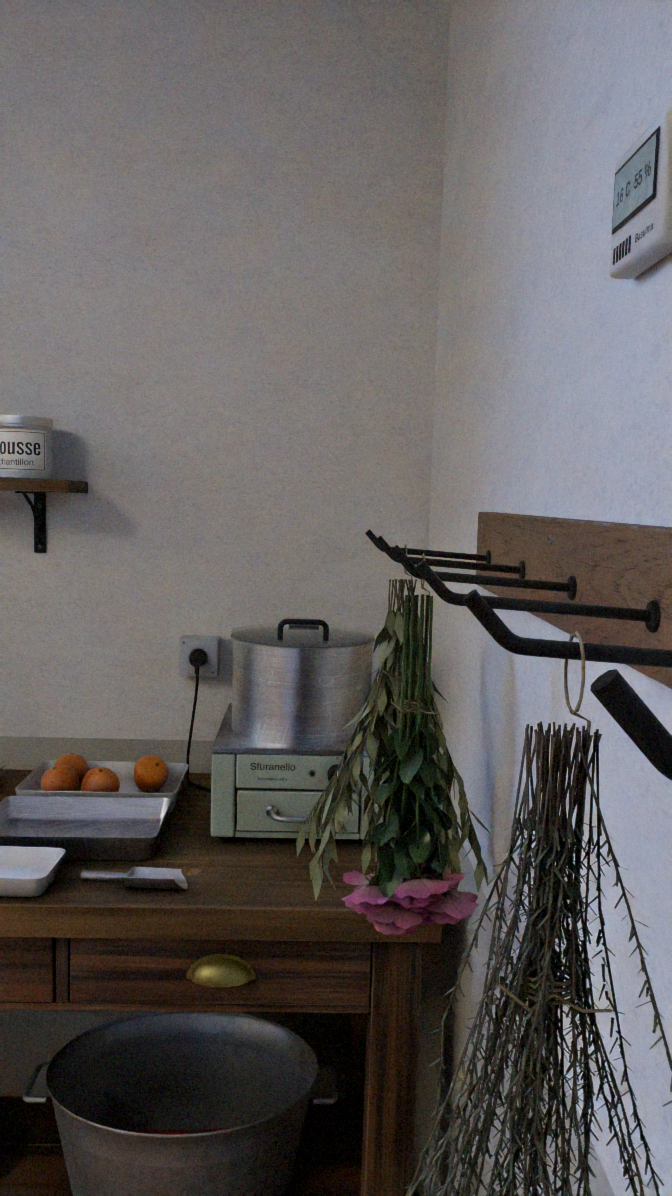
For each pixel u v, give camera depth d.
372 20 1.861
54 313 1.899
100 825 1.659
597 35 0.849
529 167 1.113
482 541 1.221
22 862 1.466
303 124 1.877
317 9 1.855
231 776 1.579
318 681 1.592
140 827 1.656
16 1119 1.886
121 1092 1.860
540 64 1.071
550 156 1.012
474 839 1.182
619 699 0.215
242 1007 1.405
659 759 0.218
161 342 1.912
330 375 1.931
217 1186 1.582
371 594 1.982
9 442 1.789
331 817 1.162
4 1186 1.705
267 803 1.584
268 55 1.861
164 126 1.868
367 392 1.937
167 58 1.855
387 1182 1.435
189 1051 1.906
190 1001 1.397
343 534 1.967
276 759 1.578
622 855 0.723
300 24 1.857
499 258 1.282
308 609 1.981
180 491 1.946
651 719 0.217
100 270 1.893
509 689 1.143
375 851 1.221
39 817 1.679
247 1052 1.892
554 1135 0.443
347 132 1.882
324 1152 1.820
